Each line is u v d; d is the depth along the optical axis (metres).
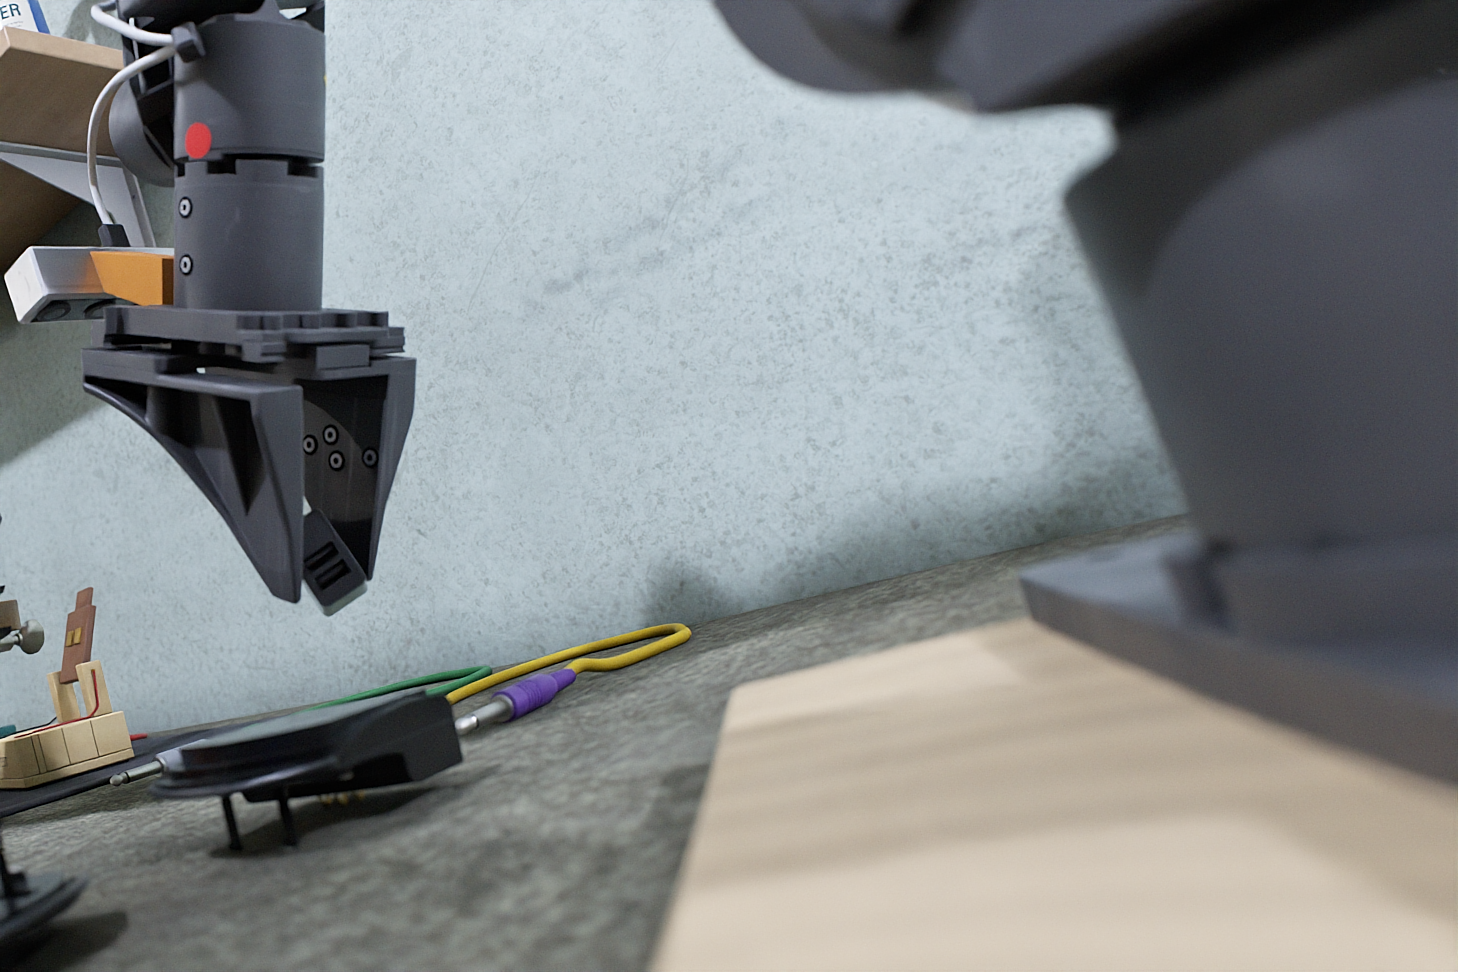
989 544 0.396
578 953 0.134
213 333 0.348
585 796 0.224
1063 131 0.356
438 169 0.618
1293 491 0.084
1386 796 0.070
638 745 0.260
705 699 0.293
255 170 0.343
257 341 0.332
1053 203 0.362
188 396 0.378
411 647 0.680
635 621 0.549
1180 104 0.091
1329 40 0.075
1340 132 0.075
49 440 0.993
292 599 0.358
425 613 0.668
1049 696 0.120
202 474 0.377
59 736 0.608
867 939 0.074
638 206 0.517
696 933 0.089
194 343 0.402
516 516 0.606
